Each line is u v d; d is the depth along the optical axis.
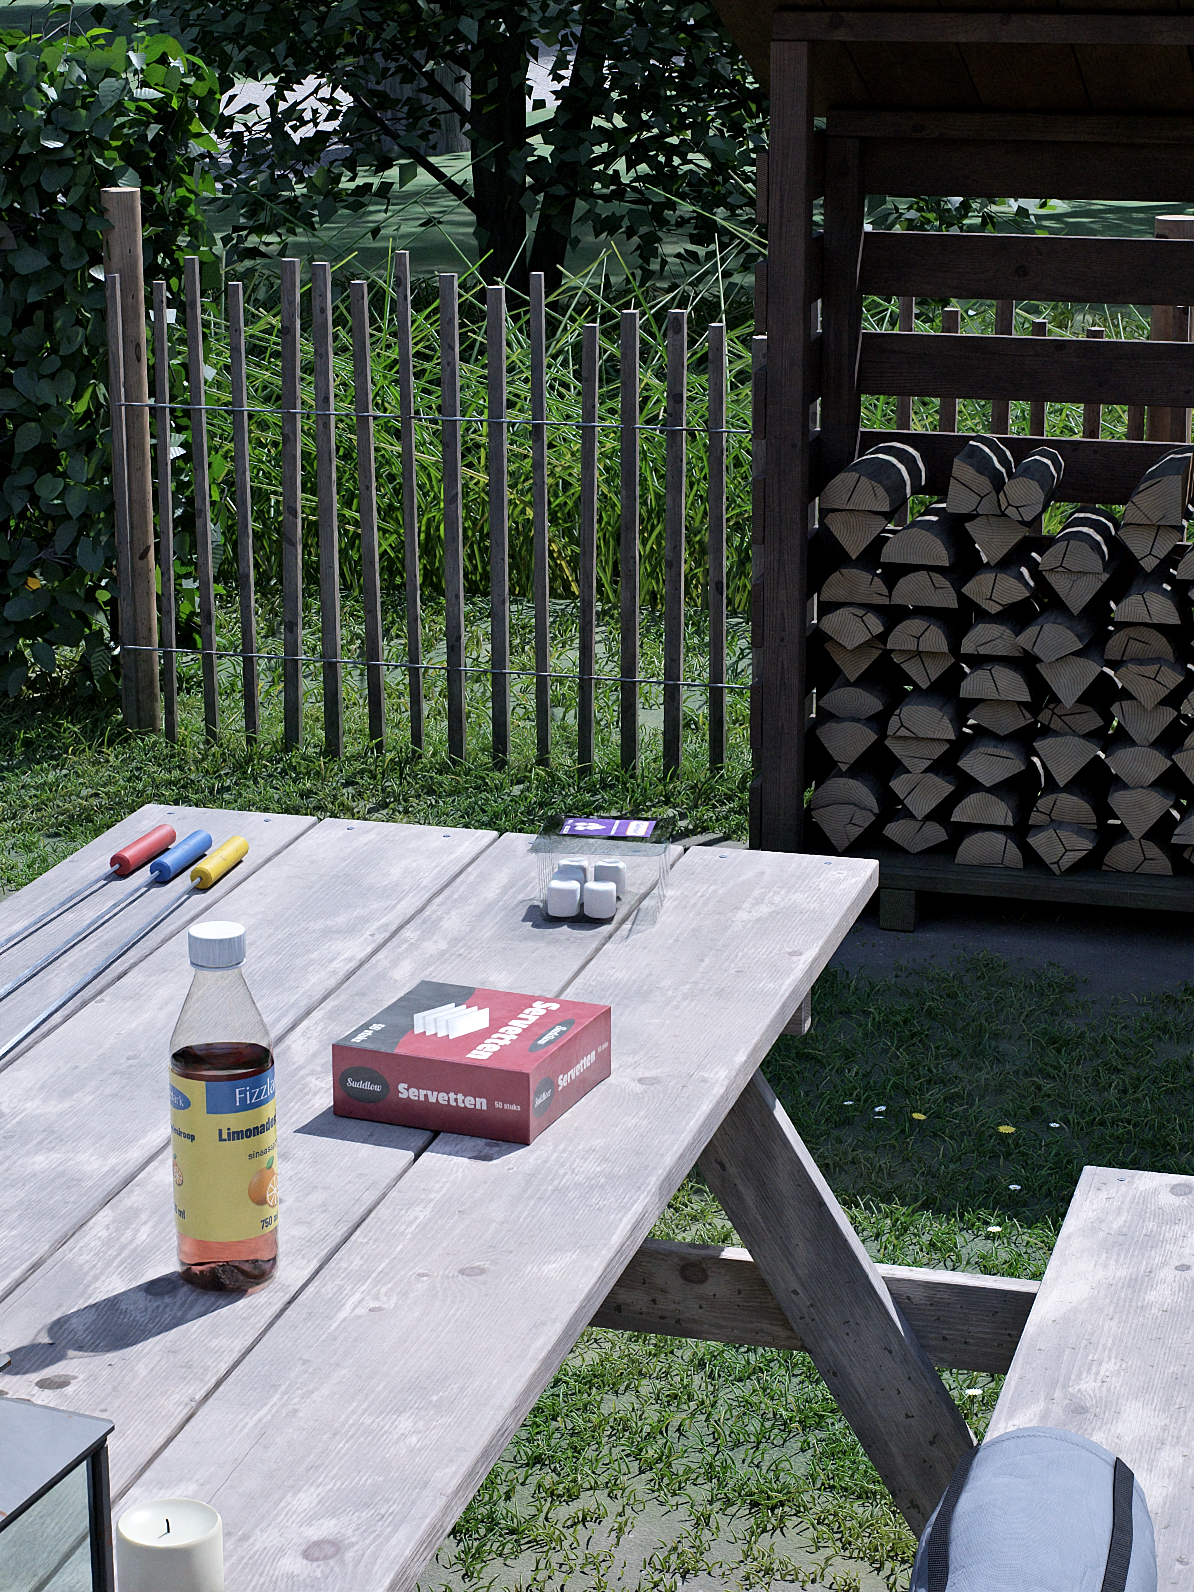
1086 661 5.327
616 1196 2.483
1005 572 5.359
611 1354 3.919
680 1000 2.902
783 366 5.276
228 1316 2.285
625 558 6.221
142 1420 2.136
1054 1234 4.241
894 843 5.611
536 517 6.263
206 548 6.463
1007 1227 4.287
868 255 5.676
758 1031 2.825
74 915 3.139
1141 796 5.355
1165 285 5.555
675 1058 2.764
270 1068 2.295
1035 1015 5.031
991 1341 3.134
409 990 2.932
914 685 5.629
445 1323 2.272
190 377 6.374
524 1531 3.517
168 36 6.713
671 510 6.182
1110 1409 2.809
